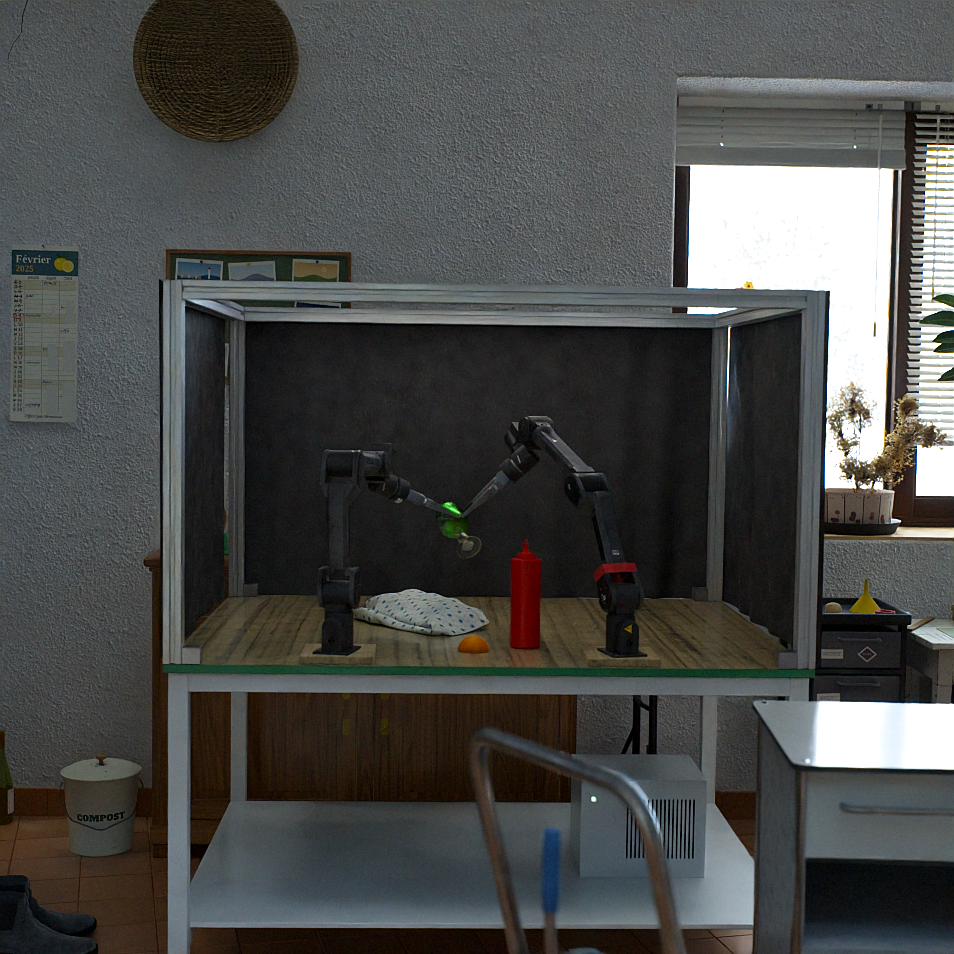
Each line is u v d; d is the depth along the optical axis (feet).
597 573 10.607
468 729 14.308
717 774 15.857
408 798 14.354
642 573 13.801
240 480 13.471
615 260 15.493
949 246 16.649
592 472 11.047
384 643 11.173
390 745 14.281
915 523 16.957
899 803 6.875
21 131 15.225
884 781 6.872
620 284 15.510
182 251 15.290
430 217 15.407
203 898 11.000
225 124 15.194
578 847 11.694
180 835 10.329
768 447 12.127
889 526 15.893
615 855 11.586
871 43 15.441
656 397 13.702
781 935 7.373
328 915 10.682
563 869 11.781
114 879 13.666
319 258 15.358
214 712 14.222
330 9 15.248
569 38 15.341
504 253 15.453
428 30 15.291
